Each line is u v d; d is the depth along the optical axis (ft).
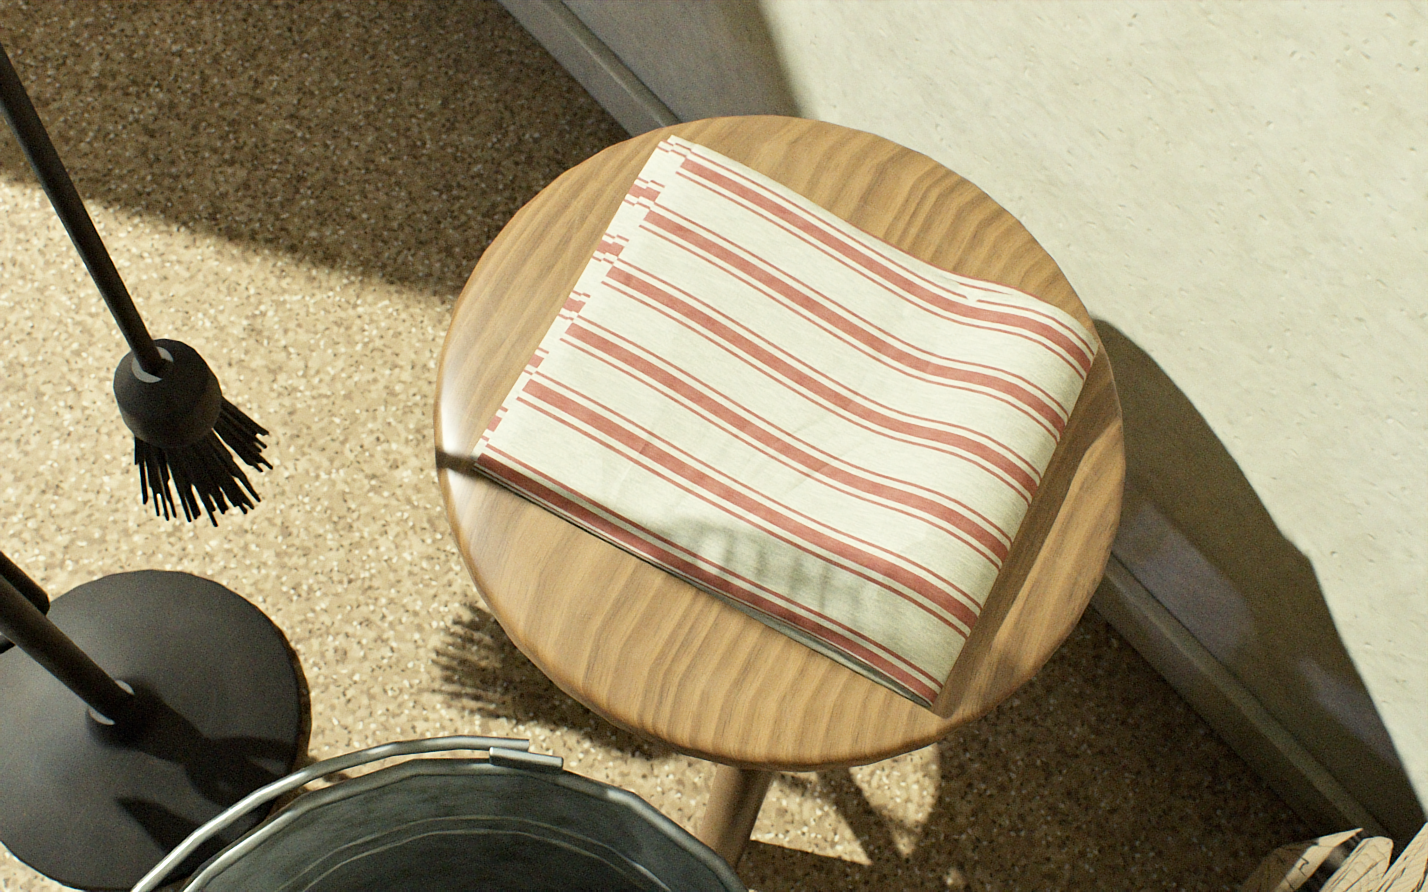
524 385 1.959
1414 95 1.724
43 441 2.881
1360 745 2.628
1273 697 2.751
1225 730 2.877
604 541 1.901
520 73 3.321
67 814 2.572
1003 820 2.803
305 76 3.258
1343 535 2.310
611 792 1.930
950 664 1.867
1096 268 2.375
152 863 2.577
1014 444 1.939
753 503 1.906
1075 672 2.930
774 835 2.747
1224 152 2.009
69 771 2.578
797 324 2.027
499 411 1.942
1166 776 2.870
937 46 2.340
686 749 1.851
